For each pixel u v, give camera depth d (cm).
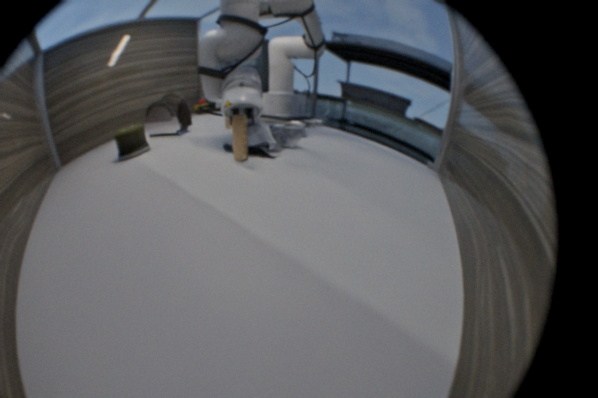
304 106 51.6
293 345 9.2
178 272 12.8
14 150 11.4
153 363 8.1
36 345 6.0
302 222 16.7
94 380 6.3
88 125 49.4
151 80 58.8
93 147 56.8
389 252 13.9
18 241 12.3
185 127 47.7
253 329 10.0
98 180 27.3
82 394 5.2
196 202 19.3
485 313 5.2
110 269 12.7
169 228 16.3
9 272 8.2
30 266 11.8
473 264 9.5
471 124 12.0
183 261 13.6
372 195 20.8
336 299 11.1
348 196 20.3
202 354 8.8
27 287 9.7
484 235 8.5
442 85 48.8
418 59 37.1
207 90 29.5
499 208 6.2
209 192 20.7
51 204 23.2
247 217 17.3
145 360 8.1
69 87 31.2
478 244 9.4
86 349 7.7
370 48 53.5
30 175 20.0
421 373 6.4
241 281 12.3
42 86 18.8
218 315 10.6
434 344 7.4
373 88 74.2
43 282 10.7
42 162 28.9
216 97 31.0
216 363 8.5
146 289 11.6
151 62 52.3
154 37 43.1
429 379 5.8
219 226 16.4
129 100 57.6
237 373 8.1
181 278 12.4
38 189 24.2
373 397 6.3
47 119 30.9
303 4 15.5
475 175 12.0
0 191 7.8
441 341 7.4
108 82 44.4
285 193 20.3
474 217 11.4
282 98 46.0
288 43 33.6
